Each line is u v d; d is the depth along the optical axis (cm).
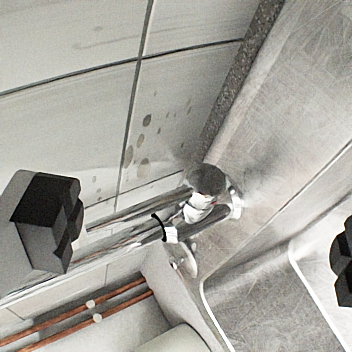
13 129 21.7
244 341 50.7
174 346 58.7
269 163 28.7
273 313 53.5
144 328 75.9
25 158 24.9
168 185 44.9
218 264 43.6
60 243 7.4
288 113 24.8
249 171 31.4
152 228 31.3
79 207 8.4
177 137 34.9
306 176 25.4
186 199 27.7
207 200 27.8
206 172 28.5
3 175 25.1
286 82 23.8
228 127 31.6
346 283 7.5
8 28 15.4
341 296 7.6
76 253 28.7
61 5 16.0
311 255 53.2
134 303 76.6
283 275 56.9
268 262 56.5
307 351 51.0
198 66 26.5
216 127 34.0
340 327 51.9
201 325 58.2
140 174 37.8
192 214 30.2
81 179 32.1
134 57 22.1
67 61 19.4
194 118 33.4
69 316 71.7
